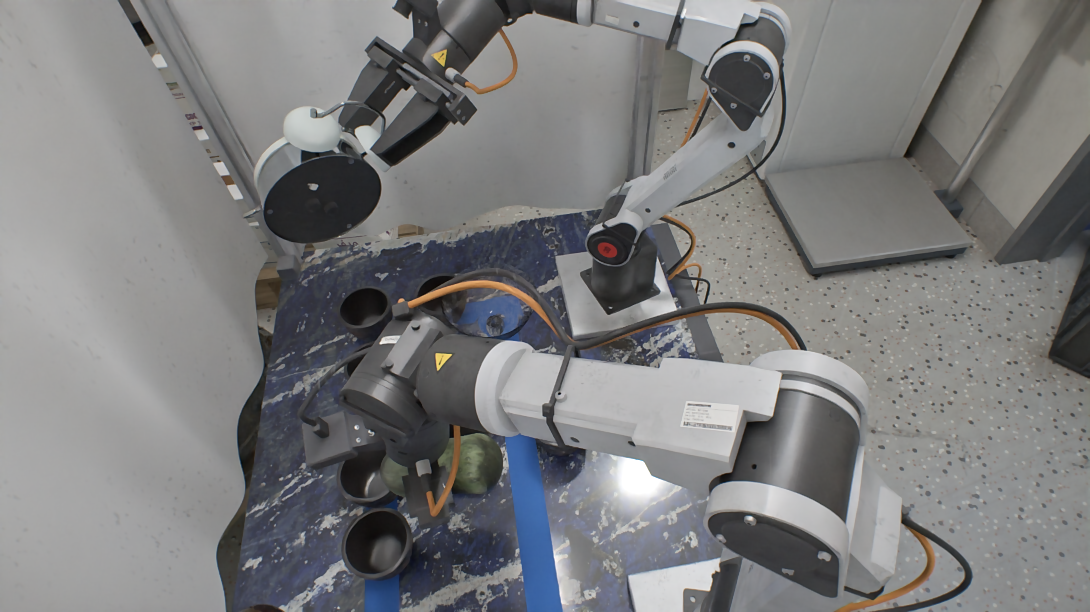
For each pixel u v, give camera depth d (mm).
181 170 769
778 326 443
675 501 711
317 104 814
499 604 651
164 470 604
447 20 570
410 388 389
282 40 742
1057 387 1603
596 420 315
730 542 289
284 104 823
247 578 679
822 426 279
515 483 734
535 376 350
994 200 1857
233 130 794
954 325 1741
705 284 1878
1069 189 1635
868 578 302
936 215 1903
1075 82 1541
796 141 2000
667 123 2394
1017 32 1690
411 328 401
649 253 830
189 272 692
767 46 531
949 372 1647
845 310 1792
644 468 738
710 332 861
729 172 2196
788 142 2003
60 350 476
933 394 1608
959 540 1376
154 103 724
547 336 867
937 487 1454
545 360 356
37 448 461
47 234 505
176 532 625
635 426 303
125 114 650
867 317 1773
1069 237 1810
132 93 680
